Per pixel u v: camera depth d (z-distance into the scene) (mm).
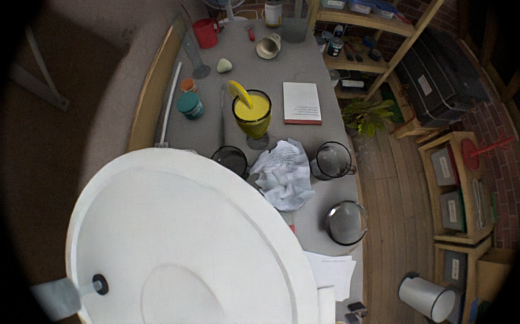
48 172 139
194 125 449
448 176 984
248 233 113
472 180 747
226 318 91
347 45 1073
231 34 581
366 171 1265
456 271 715
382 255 1038
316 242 347
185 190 123
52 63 127
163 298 94
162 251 108
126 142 341
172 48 510
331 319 88
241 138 432
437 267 889
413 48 906
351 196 376
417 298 697
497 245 525
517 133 456
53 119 148
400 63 1101
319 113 440
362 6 613
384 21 640
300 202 355
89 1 156
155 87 435
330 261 326
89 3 158
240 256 107
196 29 467
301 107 447
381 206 1167
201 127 446
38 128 121
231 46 553
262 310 93
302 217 366
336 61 1010
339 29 1000
